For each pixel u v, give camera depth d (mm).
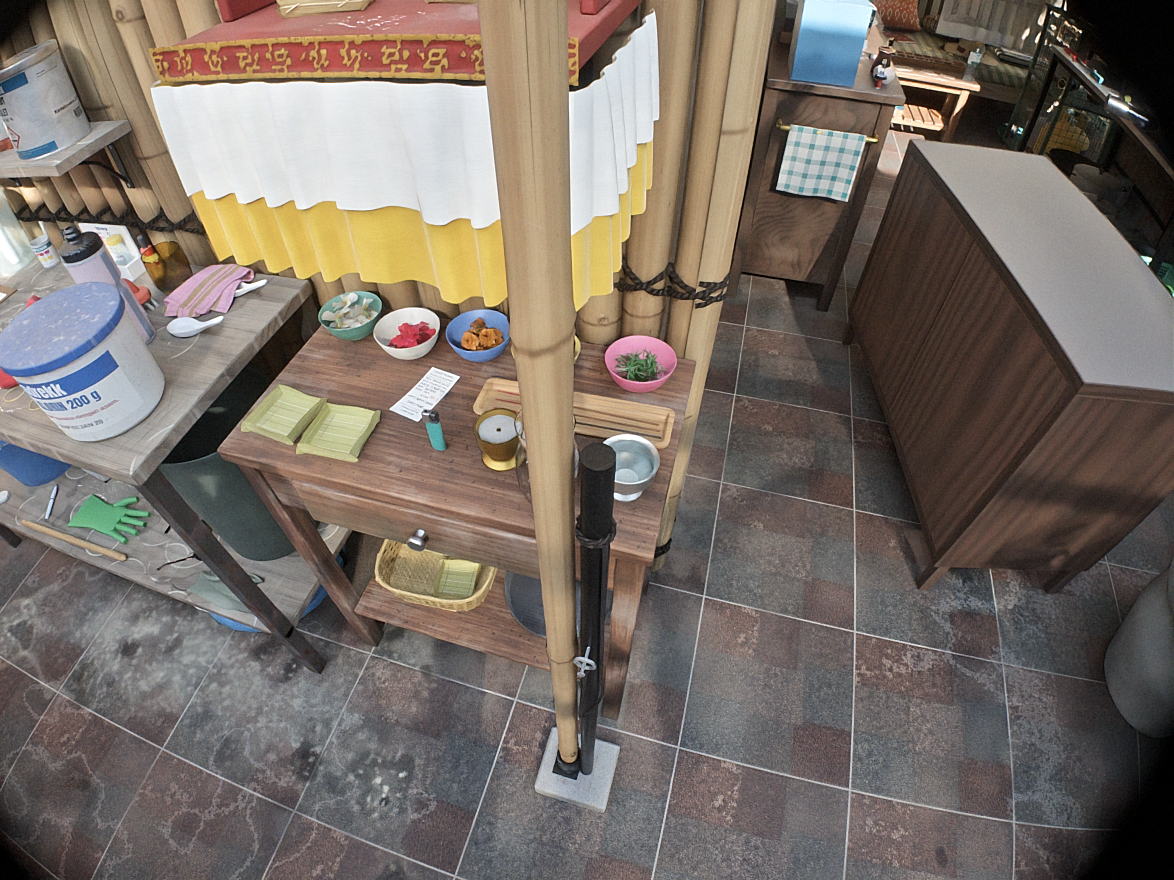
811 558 1647
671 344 1022
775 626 1522
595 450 445
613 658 1092
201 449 1373
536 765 1326
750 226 2195
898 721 1347
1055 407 1043
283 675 1475
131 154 1050
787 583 1600
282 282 1124
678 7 641
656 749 1340
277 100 516
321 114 516
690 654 1484
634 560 785
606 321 1017
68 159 870
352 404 969
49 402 783
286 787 1298
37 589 1638
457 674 1470
